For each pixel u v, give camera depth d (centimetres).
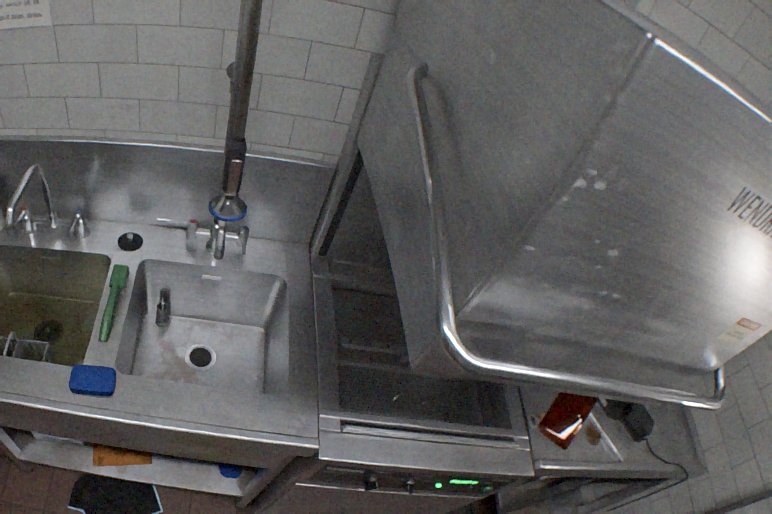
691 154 19.2
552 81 28.0
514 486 138.8
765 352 55.5
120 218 136.4
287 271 124.6
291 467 117.6
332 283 133.9
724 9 29.8
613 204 27.3
